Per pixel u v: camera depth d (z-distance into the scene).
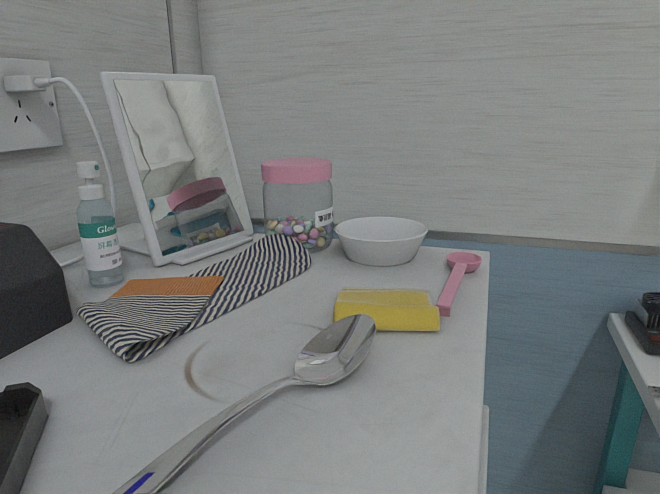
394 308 0.302
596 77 0.553
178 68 0.662
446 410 0.223
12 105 0.425
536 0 0.549
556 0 0.543
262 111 0.706
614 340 0.577
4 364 0.267
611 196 0.587
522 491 0.757
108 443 0.204
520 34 0.566
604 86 0.553
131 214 0.599
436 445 0.200
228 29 0.684
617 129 0.562
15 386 0.211
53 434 0.209
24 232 0.303
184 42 0.669
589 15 0.536
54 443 0.203
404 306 0.304
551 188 0.607
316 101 0.674
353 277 0.396
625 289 0.613
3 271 0.278
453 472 0.185
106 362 0.269
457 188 0.647
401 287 0.373
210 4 0.681
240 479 0.183
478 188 0.638
